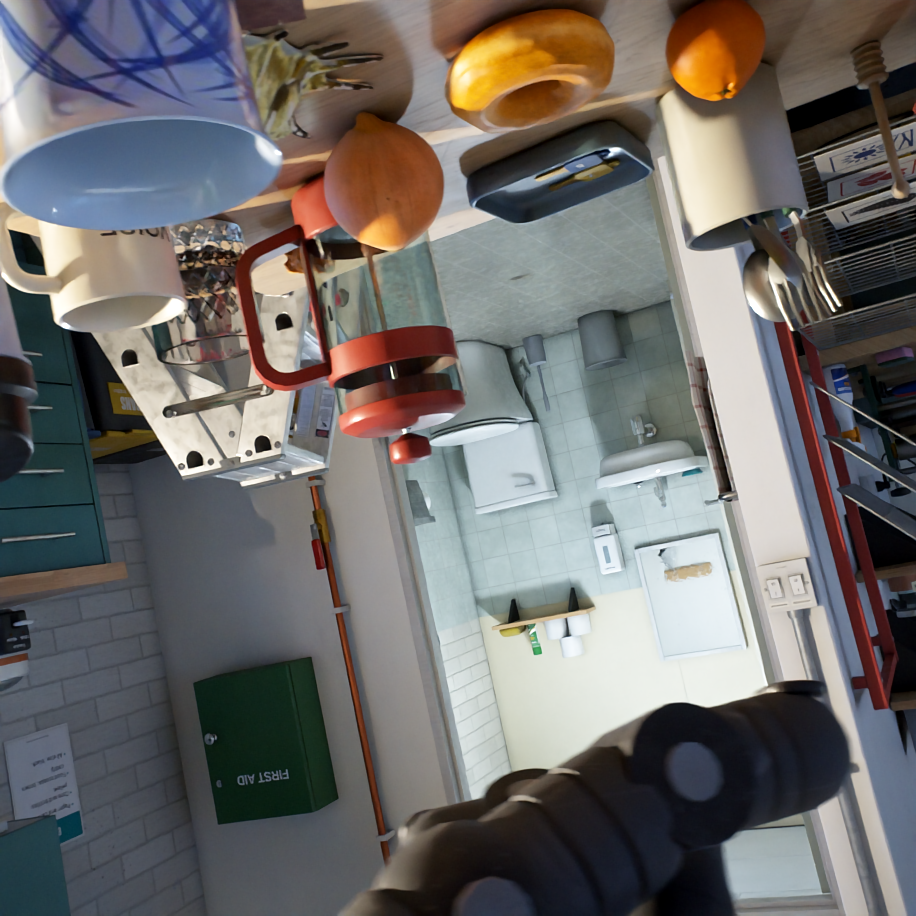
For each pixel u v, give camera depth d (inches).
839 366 102.27
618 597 211.44
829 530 79.13
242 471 88.76
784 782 7.22
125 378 82.05
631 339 210.11
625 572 210.53
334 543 125.23
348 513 124.44
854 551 104.72
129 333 82.30
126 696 128.57
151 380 81.81
